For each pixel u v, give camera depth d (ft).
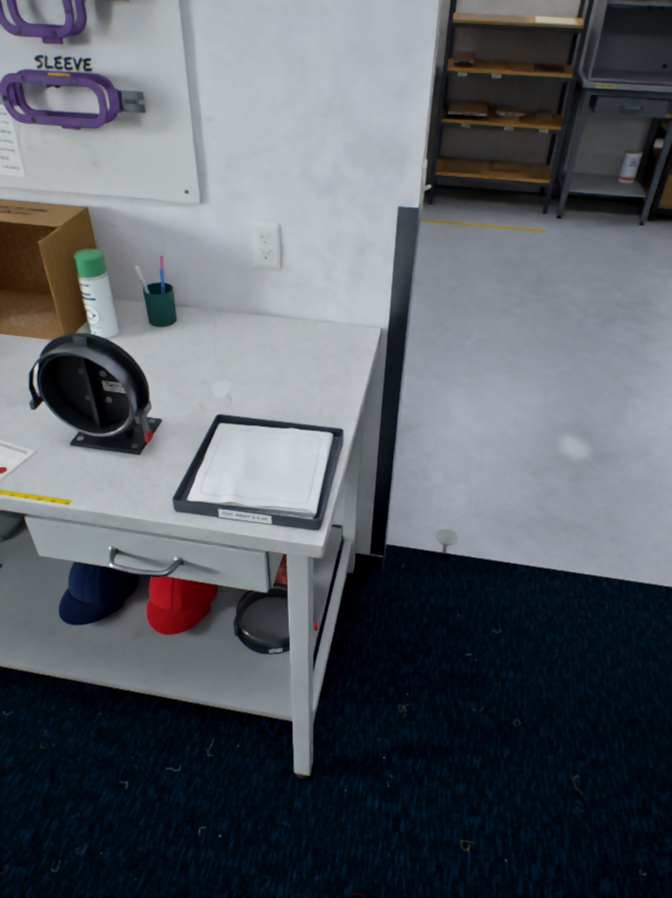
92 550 4.061
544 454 8.847
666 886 4.883
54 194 5.194
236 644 5.668
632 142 16.230
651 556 7.450
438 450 8.866
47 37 4.233
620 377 10.405
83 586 5.804
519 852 5.041
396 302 5.222
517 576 7.179
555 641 6.537
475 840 5.101
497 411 9.606
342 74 4.305
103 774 5.432
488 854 5.026
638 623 6.727
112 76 4.536
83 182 5.048
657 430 9.326
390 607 6.818
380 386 5.745
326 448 3.991
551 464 8.686
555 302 12.433
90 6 4.294
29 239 5.394
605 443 9.065
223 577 3.988
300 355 5.000
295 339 5.189
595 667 6.316
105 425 3.967
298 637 4.201
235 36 4.283
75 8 4.318
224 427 4.160
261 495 3.671
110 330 5.101
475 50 15.646
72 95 4.663
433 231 15.163
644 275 13.489
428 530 7.694
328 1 4.072
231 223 5.075
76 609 5.802
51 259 4.753
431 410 9.590
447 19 15.370
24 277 5.630
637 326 11.752
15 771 5.436
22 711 5.845
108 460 3.990
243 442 4.032
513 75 14.554
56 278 4.845
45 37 4.236
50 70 4.586
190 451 4.074
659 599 6.974
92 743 5.633
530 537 7.641
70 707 5.884
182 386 4.636
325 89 4.379
